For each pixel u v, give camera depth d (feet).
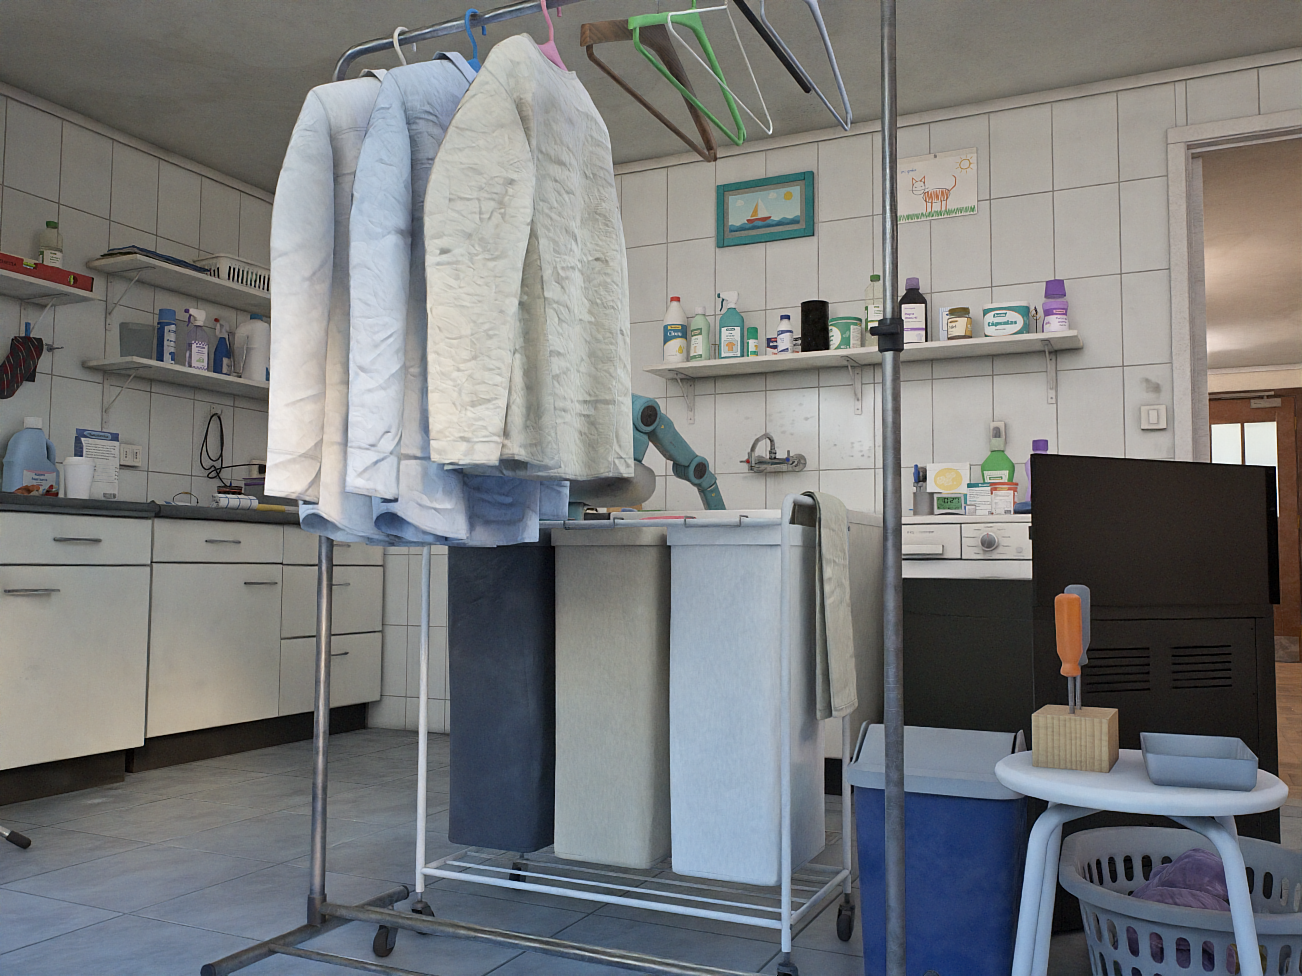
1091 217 11.805
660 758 6.409
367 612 15.178
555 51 5.627
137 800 10.626
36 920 7.024
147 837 9.182
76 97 12.372
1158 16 10.427
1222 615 7.440
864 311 12.823
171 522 12.258
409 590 15.409
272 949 5.557
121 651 11.293
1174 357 11.331
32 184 12.310
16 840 8.748
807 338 12.636
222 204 14.771
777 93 12.164
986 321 11.711
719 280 13.647
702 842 6.100
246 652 13.198
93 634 11.007
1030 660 6.857
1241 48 11.056
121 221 13.344
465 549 6.870
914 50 11.138
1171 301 11.378
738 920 5.851
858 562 11.416
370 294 4.894
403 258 5.013
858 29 10.711
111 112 12.776
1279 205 15.787
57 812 10.094
